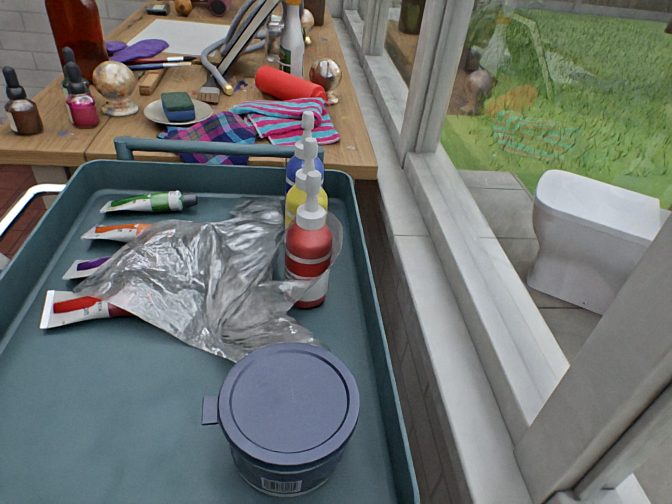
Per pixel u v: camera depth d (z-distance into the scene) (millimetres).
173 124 813
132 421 391
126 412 397
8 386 405
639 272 300
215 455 375
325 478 358
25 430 376
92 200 637
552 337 588
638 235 1484
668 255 278
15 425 378
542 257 1761
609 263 1602
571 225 1573
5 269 448
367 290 502
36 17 1821
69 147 748
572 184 1720
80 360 434
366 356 471
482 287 590
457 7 731
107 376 423
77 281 514
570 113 3454
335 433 331
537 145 2950
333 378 369
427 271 668
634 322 304
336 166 798
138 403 405
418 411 699
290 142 830
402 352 796
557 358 561
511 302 573
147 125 840
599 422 334
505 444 464
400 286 818
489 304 566
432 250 709
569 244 1627
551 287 1808
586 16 7170
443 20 735
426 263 682
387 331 909
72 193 585
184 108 822
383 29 1339
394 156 951
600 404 334
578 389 359
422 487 672
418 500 314
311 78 969
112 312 465
